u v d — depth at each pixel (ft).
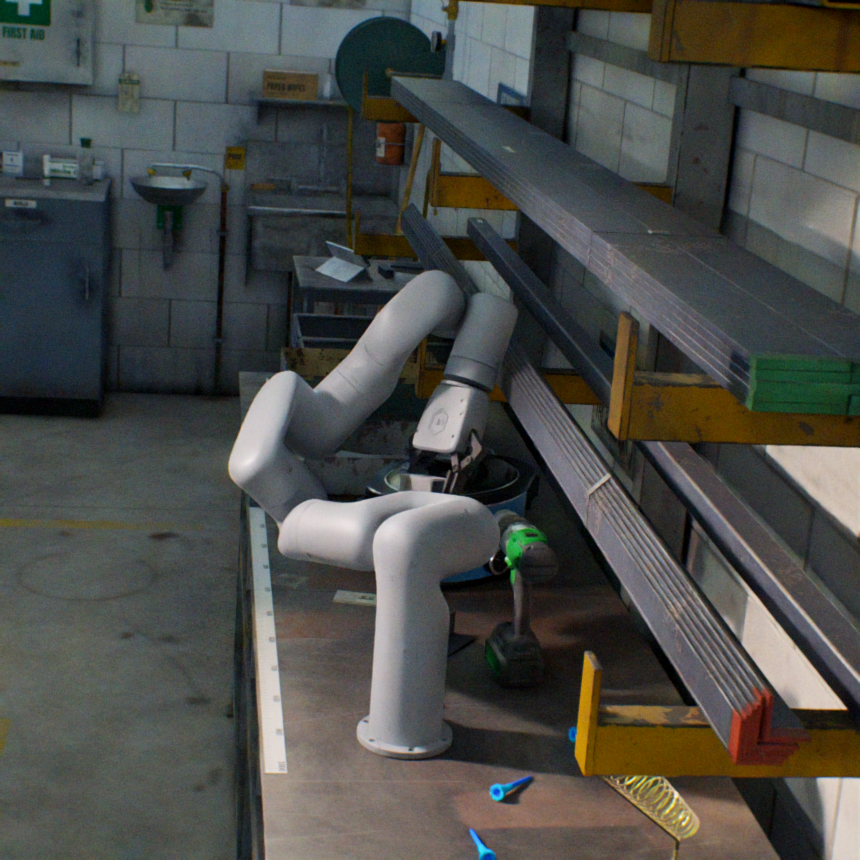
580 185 7.128
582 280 11.636
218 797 12.499
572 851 6.455
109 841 11.806
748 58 4.219
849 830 6.697
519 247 12.458
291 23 22.049
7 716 13.529
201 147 22.338
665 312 4.986
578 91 11.984
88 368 21.434
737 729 4.486
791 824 7.331
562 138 12.283
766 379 4.188
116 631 15.287
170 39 21.913
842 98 7.027
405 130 21.461
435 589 6.939
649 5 8.137
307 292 16.604
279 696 7.562
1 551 17.011
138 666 14.599
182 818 12.172
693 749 4.741
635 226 6.126
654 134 9.923
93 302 21.209
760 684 4.528
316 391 7.931
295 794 6.722
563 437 6.862
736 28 4.194
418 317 7.759
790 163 7.609
